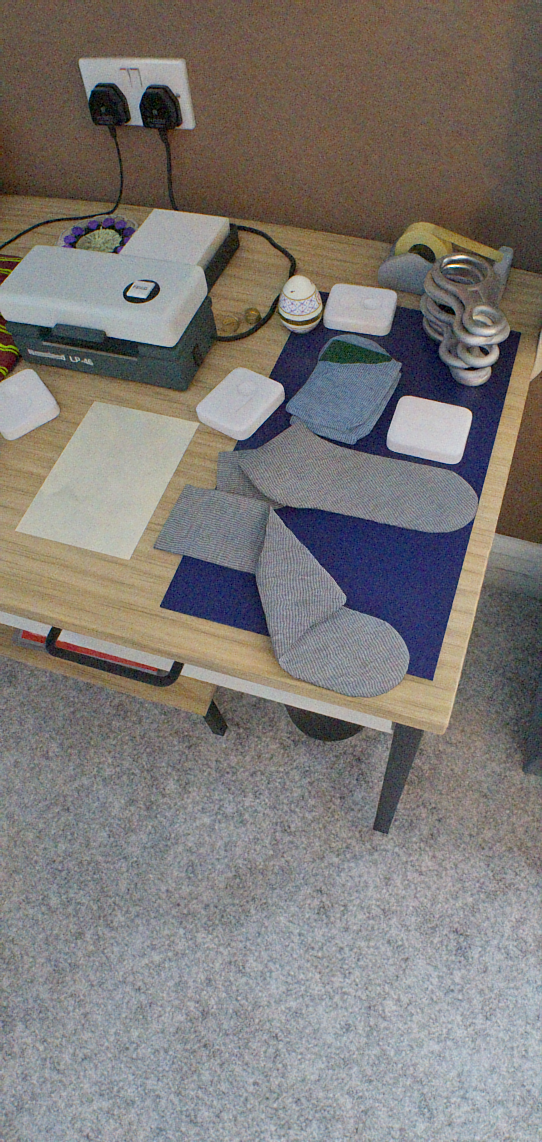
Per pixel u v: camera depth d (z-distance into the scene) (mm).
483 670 1385
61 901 1185
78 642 727
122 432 676
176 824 1247
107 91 702
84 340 672
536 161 688
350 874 1213
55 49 682
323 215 823
